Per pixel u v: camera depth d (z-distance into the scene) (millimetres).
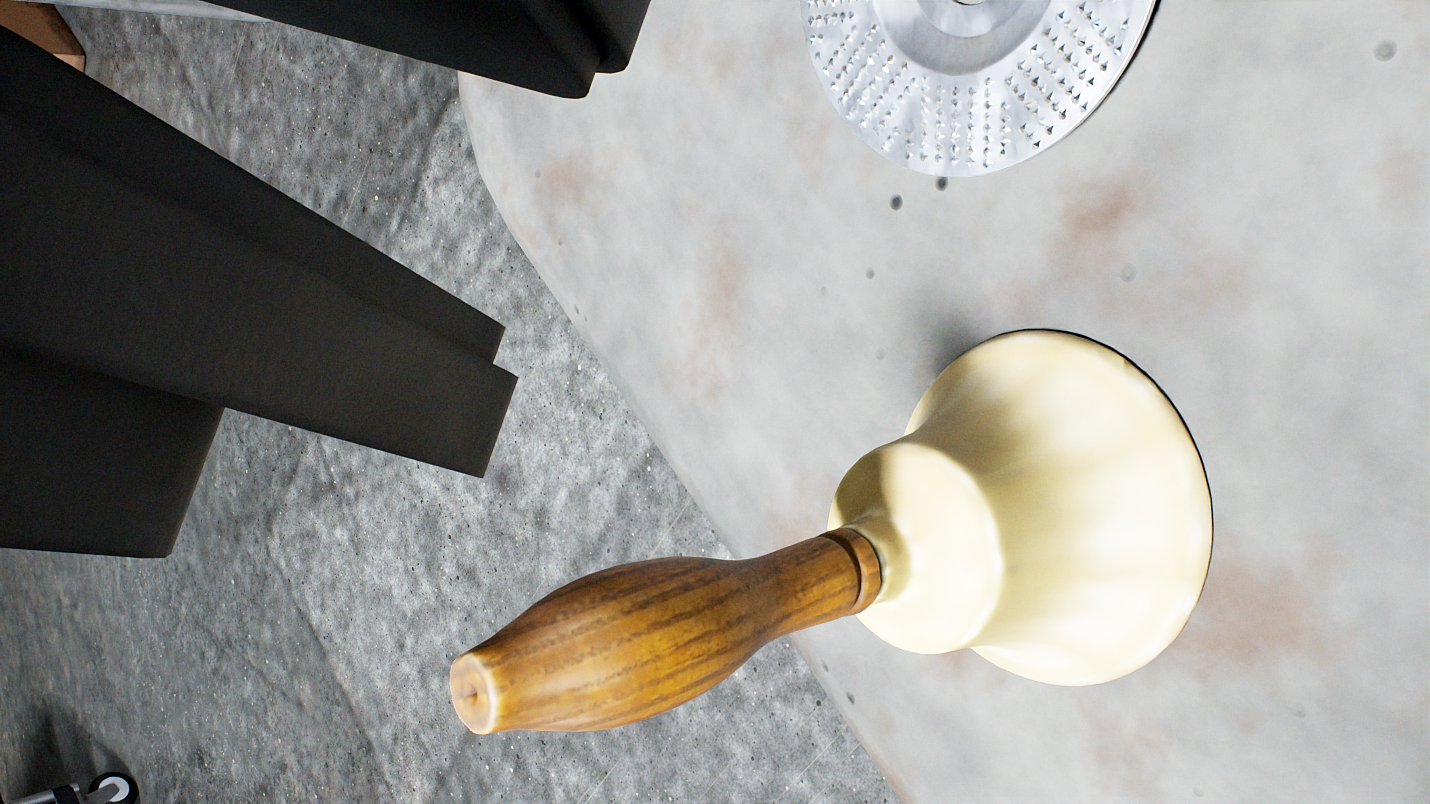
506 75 67
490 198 1850
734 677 1614
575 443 1779
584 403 1756
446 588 2040
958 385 315
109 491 51
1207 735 296
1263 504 281
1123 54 285
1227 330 282
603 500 1751
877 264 345
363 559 2207
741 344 383
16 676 3570
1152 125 289
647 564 229
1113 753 313
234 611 2576
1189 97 282
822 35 341
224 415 2510
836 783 1516
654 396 411
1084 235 303
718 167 381
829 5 339
